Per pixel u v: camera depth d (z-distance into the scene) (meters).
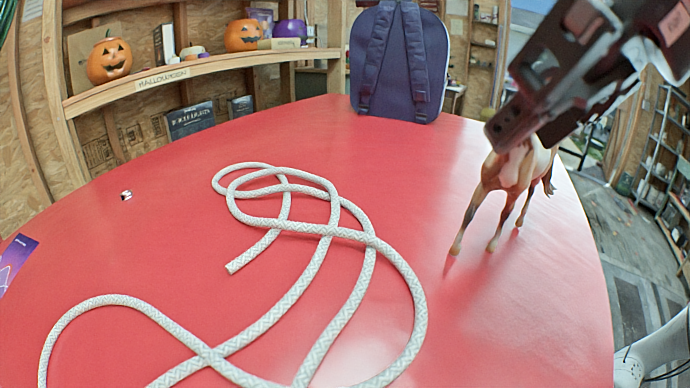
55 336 0.098
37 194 0.509
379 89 0.607
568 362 0.113
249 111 1.202
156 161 0.420
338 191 0.328
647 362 0.094
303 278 0.196
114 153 0.773
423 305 0.173
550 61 0.082
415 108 0.596
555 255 0.216
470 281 0.201
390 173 0.373
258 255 0.229
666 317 0.439
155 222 0.262
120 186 0.337
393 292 0.196
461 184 0.349
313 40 1.496
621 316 0.653
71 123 0.512
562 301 0.165
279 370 0.138
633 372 0.103
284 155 0.425
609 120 4.739
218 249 0.232
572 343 0.126
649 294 0.659
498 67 2.336
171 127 0.901
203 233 0.251
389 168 0.387
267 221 0.245
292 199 0.311
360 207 0.298
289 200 0.295
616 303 0.734
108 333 0.131
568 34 0.057
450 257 0.228
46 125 0.487
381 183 0.347
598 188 1.887
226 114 1.288
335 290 0.198
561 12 0.050
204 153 0.442
